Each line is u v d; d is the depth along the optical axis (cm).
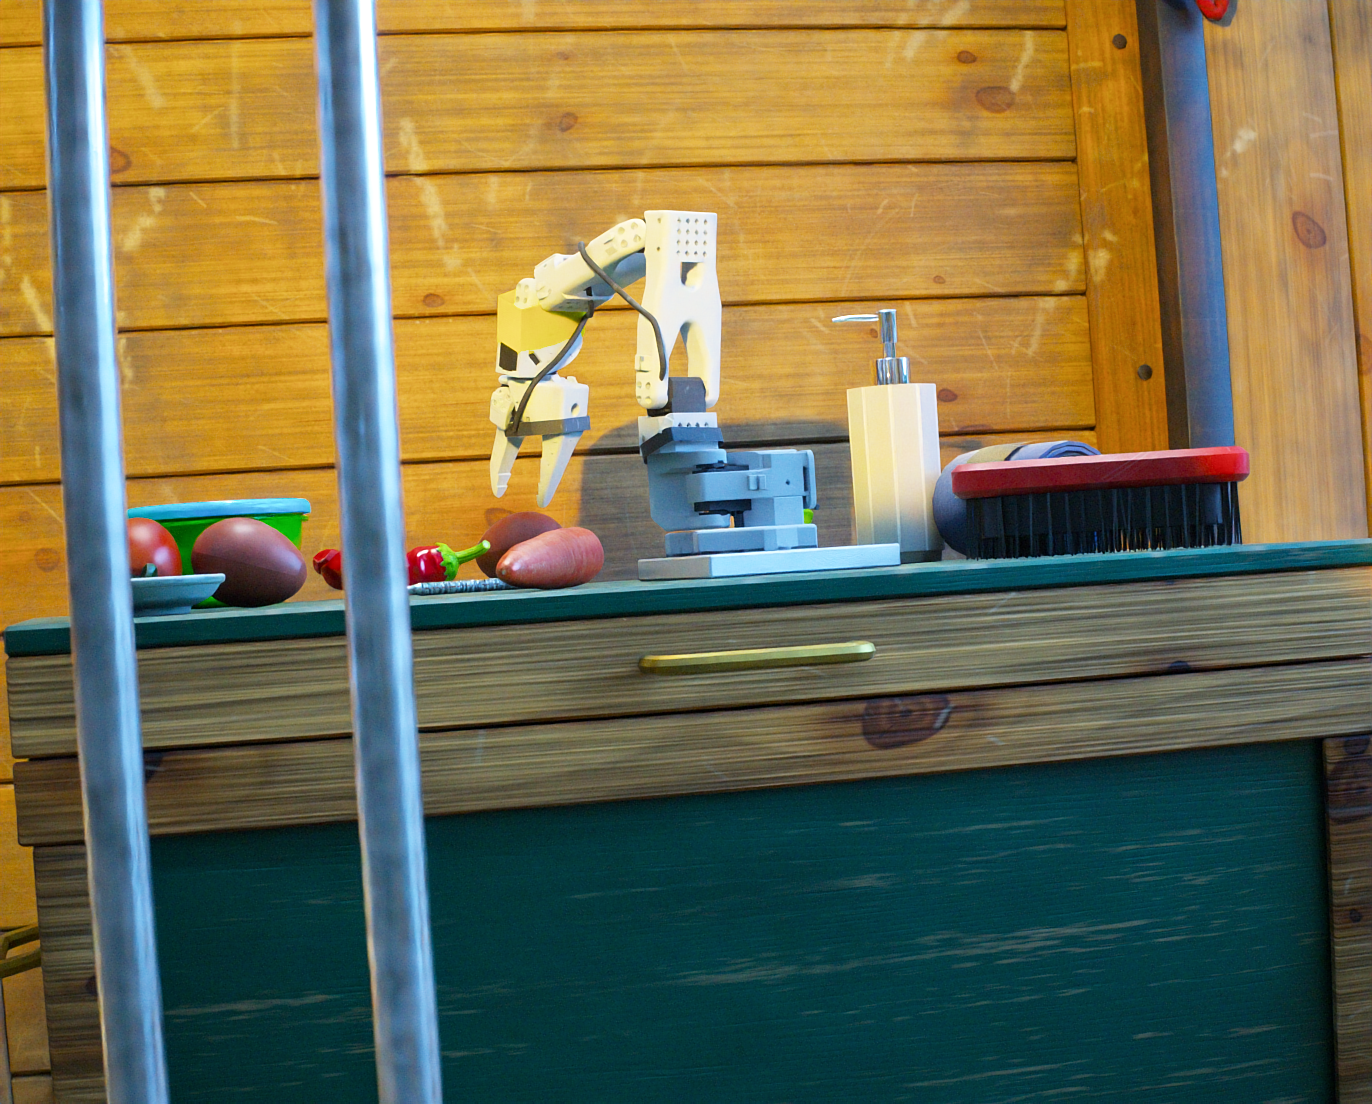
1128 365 237.3
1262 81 234.2
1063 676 155.2
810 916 152.1
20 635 140.6
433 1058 95.3
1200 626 157.4
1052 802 155.8
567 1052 148.5
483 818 147.5
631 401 228.1
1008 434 237.8
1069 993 156.0
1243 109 233.7
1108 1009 156.6
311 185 221.6
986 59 236.5
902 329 234.2
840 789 152.6
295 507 180.0
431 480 223.8
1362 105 236.8
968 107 236.0
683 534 175.7
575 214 227.2
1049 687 155.0
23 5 215.7
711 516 173.4
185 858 143.4
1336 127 236.1
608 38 228.0
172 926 143.2
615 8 228.2
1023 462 170.0
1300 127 235.1
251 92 220.4
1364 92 236.8
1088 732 155.5
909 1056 153.5
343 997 145.4
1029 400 237.1
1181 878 157.8
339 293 94.8
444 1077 146.8
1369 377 236.5
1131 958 157.0
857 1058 152.7
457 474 224.4
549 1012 148.3
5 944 168.2
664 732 149.2
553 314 186.0
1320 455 235.1
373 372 94.7
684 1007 150.2
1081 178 238.2
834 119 232.9
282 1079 144.5
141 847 96.3
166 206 218.6
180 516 176.0
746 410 230.6
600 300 185.3
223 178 219.9
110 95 217.4
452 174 225.7
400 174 224.1
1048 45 238.0
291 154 221.2
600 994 149.0
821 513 232.2
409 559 185.8
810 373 232.1
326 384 221.7
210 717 143.0
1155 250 235.5
